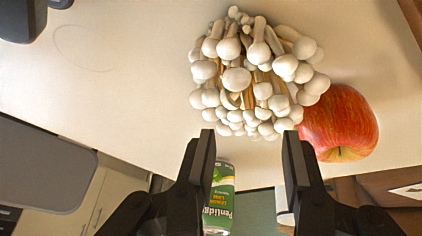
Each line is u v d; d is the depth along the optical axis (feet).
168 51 0.720
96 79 0.858
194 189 0.328
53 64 0.809
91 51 0.745
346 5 0.558
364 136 0.668
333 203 0.293
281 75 0.438
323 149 0.714
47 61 0.799
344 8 0.565
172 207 0.309
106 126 1.151
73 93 0.942
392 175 4.244
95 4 0.607
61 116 1.104
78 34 0.693
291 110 0.579
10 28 0.455
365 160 1.241
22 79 0.893
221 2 0.576
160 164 1.523
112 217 0.306
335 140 0.681
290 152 0.370
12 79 0.897
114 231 0.291
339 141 0.679
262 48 0.416
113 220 0.302
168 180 8.323
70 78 0.865
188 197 0.319
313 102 0.577
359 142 0.673
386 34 0.614
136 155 1.428
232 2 0.574
